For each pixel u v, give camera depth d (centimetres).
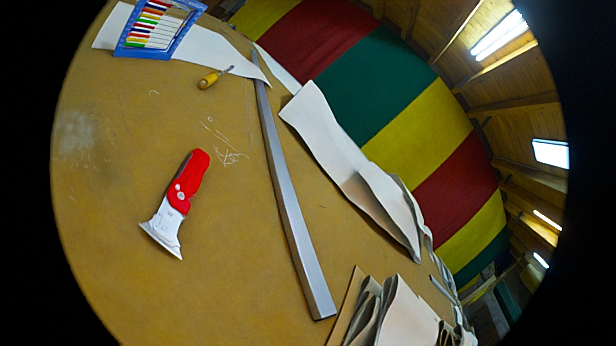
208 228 21.8
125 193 13.4
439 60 218.7
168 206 17.2
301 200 45.1
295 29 295.1
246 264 22.4
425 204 278.3
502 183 204.1
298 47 301.5
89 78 9.6
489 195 226.9
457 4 76.8
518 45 40.1
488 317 133.2
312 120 81.5
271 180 41.3
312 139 72.5
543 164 67.7
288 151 58.2
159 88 27.9
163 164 21.3
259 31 317.8
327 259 36.3
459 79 202.3
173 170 22.4
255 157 42.4
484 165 226.0
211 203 25.0
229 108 47.4
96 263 5.2
